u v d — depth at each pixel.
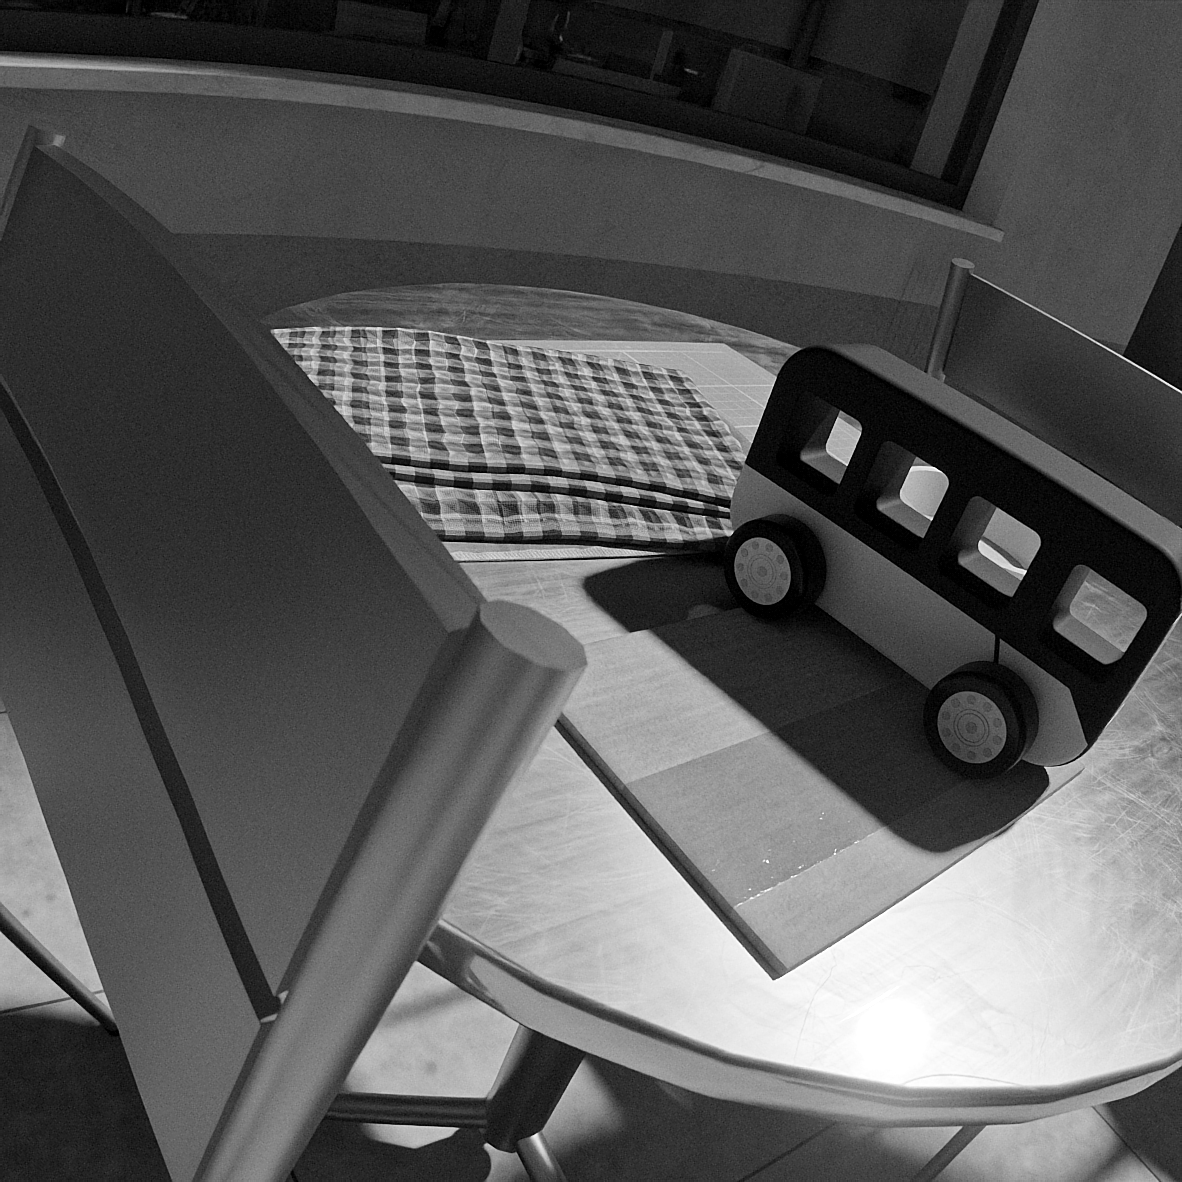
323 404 0.192
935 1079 0.206
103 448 0.264
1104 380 0.588
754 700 0.311
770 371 0.631
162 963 0.213
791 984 0.223
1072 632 0.303
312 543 0.174
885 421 0.314
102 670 0.252
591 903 0.230
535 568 0.350
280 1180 0.182
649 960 0.220
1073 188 2.136
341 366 0.416
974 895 0.265
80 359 0.283
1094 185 2.176
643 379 0.490
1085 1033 0.227
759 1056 0.203
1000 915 0.260
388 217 1.325
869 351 0.333
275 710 0.178
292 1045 0.160
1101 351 0.580
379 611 0.155
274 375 0.198
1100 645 0.301
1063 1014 0.231
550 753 0.272
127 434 0.251
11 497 0.322
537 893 0.229
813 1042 0.210
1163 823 0.319
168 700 0.217
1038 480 0.279
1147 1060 0.222
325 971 0.154
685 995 0.214
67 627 0.276
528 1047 0.691
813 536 0.340
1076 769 0.326
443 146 1.299
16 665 0.312
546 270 1.528
